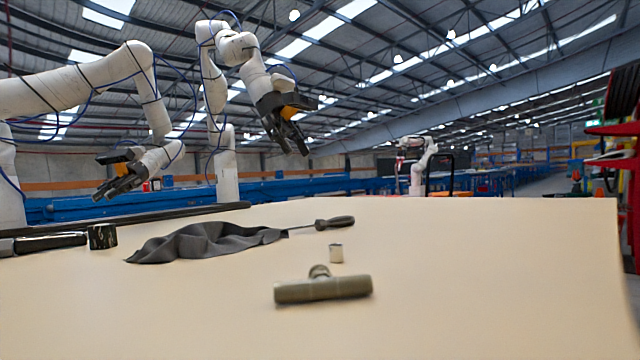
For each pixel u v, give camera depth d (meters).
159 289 0.402
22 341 0.290
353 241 0.616
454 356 0.220
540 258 0.427
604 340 0.234
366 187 5.570
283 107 0.800
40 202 2.380
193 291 0.389
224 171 1.358
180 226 0.981
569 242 0.499
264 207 1.438
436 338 0.247
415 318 0.284
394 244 0.572
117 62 0.893
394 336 0.255
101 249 0.680
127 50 0.894
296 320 0.295
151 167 0.991
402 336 0.255
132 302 0.358
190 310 0.331
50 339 0.283
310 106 0.796
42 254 0.665
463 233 0.628
